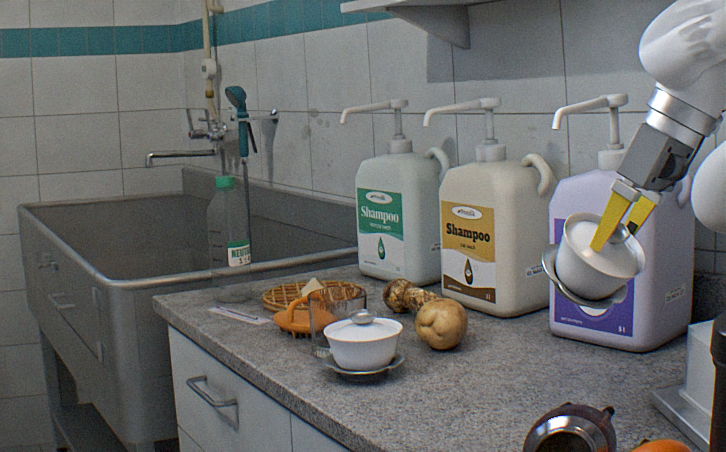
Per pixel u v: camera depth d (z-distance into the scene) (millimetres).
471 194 1230
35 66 2759
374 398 897
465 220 1241
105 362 1562
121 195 2835
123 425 1508
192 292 1472
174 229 2848
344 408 874
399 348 1076
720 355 453
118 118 2863
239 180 2454
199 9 2775
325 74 2010
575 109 980
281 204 2176
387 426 810
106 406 1601
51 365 2544
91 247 2715
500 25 1435
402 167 1434
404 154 1484
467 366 972
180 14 2947
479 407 831
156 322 1542
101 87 2850
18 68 2733
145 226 2805
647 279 912
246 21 2429
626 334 923
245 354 1099
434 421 809
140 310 1532
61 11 2819
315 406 890
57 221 2677
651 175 718
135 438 1497
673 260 931
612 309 948
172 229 2845
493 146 1248
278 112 2245
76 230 2701
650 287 910
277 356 1083
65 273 1899
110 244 2745
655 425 693
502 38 1430
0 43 2716
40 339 2567
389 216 1449
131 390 1507
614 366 885
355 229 1834
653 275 912
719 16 661
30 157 2715
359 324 987
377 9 1502
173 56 2974
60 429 2395
